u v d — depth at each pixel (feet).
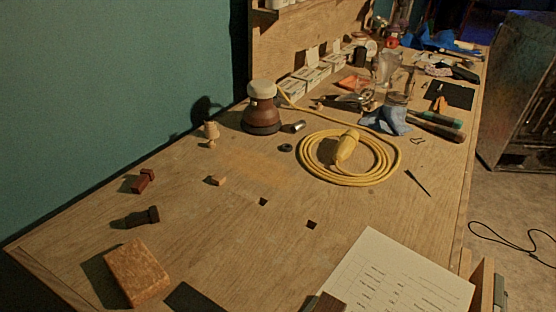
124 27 2.261
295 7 3.171
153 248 1.914
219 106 3.543
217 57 3.238
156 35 2.516
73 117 2.159
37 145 2.019
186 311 1.612
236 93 3.746
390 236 2.107
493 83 7.452
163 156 2.642
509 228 6.085
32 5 1.753
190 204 2.224
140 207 2.172
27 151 1.980
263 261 1.890
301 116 3.341
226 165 2.600
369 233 2.111
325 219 2.192
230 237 2.016
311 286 1.779
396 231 2.145
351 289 1.776
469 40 16.958
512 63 6.874
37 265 1.775
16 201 2.022
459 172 2.727
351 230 2.127
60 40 1.932
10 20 1.692
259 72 3.550
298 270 1.856
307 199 2.340
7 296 2.177
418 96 3.940
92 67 2.158
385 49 5.288
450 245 2.078
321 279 1.818
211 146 2.759
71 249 1.872
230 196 2.313
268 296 1.716
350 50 4.906
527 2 22.036
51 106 2.014
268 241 2.010
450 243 2.092
